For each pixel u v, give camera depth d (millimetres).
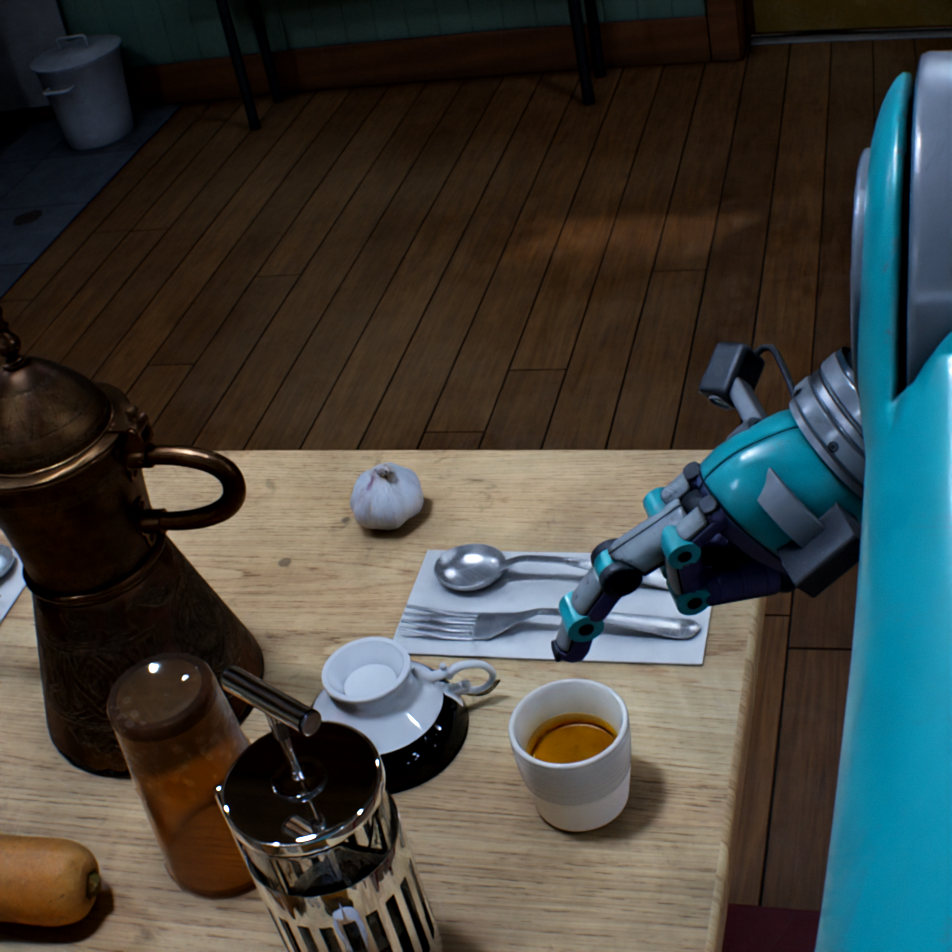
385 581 957
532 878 740
